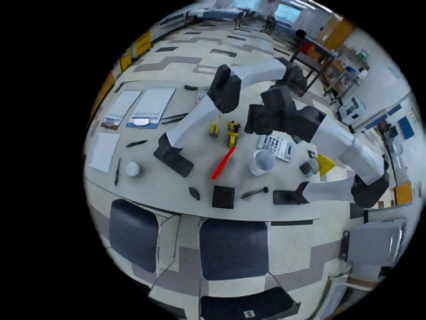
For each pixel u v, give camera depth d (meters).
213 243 0.654
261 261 0.694
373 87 1.701
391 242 0.644
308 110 0.250
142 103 0.488
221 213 0.472
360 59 1.805
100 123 0.347
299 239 1.268
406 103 2.263
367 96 1.916
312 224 1.382
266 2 3.778
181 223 0.976
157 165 0.444
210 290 0.800
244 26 3.475
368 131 3.087
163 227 0.901
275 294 0.468
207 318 0.232
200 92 0.617
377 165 0.184
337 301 0.810
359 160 0.209
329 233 1.414
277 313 0.313
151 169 0.429
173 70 1.510
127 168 0.340
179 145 0.371
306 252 1.234
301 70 0.395
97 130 0.329
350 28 1.536
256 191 0.547
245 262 0.667
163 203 0.407
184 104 0.574
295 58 1.520
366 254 0.939
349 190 0.273
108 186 0.316
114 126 0.393
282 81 0.413
